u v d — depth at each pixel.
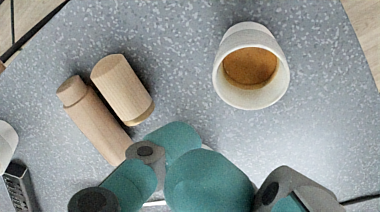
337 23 0.281
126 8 0.299
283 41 0.301
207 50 0.318
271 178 0.106
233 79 0.295
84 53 0.335
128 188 0.135
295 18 0.285
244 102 0.282
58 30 0.321
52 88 0.370
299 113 0.350
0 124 0.407
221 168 0.096
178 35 0.311
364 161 0.384
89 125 0.344
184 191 0.093
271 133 0.372
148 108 0.333
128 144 0.377
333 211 0.073
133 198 0.135
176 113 0.370
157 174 0.154
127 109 0.323
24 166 0.471
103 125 0.351
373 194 0.424
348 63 0.304
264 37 0.254
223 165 0.097
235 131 0.376
